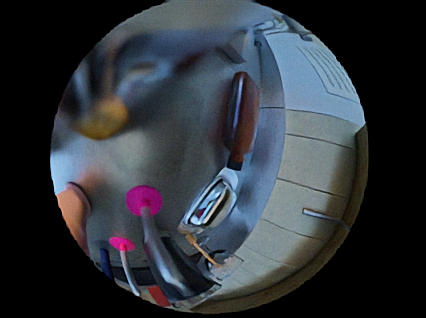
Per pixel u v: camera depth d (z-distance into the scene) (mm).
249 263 155
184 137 120
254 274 107
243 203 261
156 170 102
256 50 254
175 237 136
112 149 61
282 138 212
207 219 136
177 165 121
